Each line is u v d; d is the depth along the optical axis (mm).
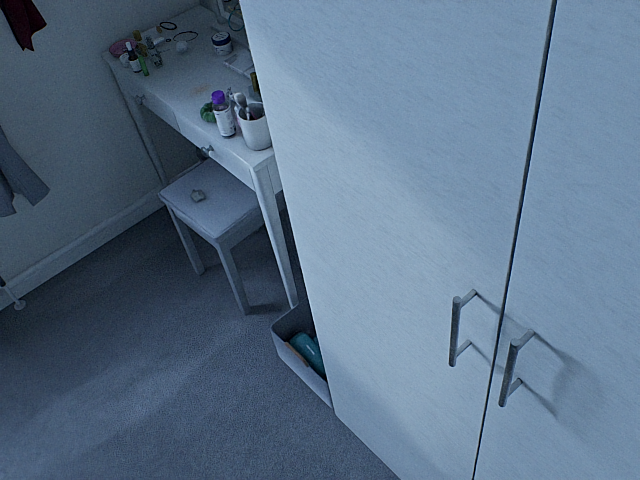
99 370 2157
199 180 2083
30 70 2014
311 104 892
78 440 1986
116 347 2214
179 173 2669
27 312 2374
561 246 653
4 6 1814
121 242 2567
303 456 1863
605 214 579
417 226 859
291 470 1838
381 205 904
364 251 1040
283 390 2020
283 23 824
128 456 1929
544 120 571
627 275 602
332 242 1124
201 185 2064
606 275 625
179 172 2666
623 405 727
